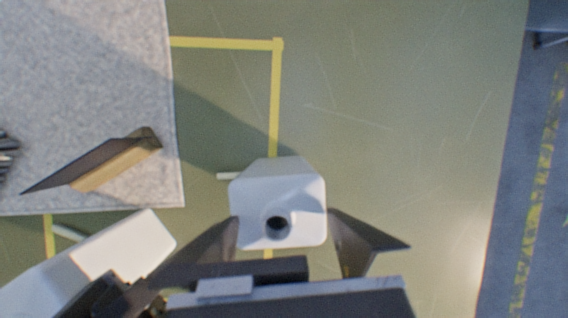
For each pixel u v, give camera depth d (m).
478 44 0.348
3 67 0.349
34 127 0.361
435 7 0.341
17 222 0.387
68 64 0.348
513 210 1.256
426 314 0.410
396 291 0.086
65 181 0.319
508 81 0.355
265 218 0.168
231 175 0.364
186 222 0.387
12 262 0.397
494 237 1.278
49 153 0.367
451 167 0.374
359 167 0.374
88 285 0.161
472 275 0.400
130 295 0.131
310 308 0.083
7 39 0.343
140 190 0.375
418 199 0.381
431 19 0.343
